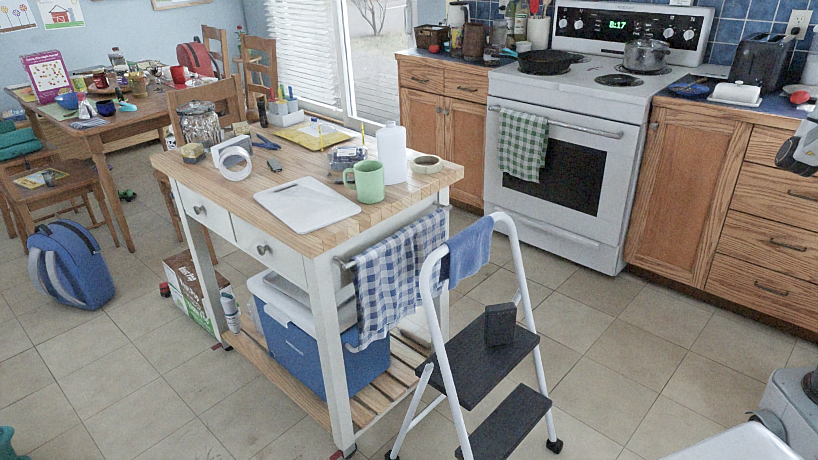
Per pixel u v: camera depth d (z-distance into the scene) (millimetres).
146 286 2686
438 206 1616
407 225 1573
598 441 1786
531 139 2421
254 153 1786
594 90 2201
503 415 1616
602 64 2558
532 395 1680
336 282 1425
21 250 3052
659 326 2264
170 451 1826
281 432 1874
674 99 2049
